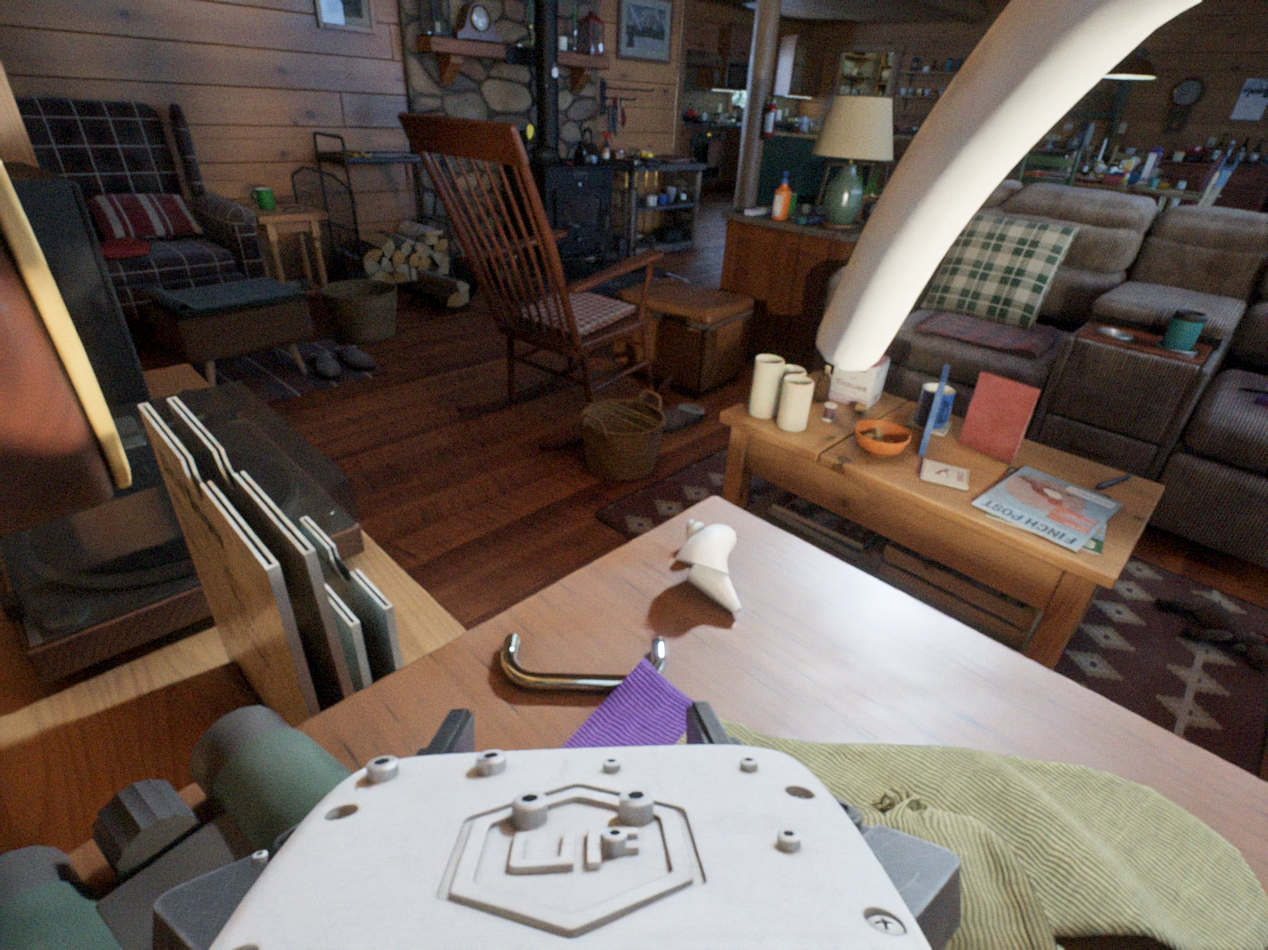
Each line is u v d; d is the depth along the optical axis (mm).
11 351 93
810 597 385
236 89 3496
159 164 3256
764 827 107
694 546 373
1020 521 1311
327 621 445
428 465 2299
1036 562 1295
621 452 2203
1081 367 2063
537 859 96
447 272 4333
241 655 637
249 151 3641
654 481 2288
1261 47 7479
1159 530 2190
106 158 3107
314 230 3349
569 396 2894
